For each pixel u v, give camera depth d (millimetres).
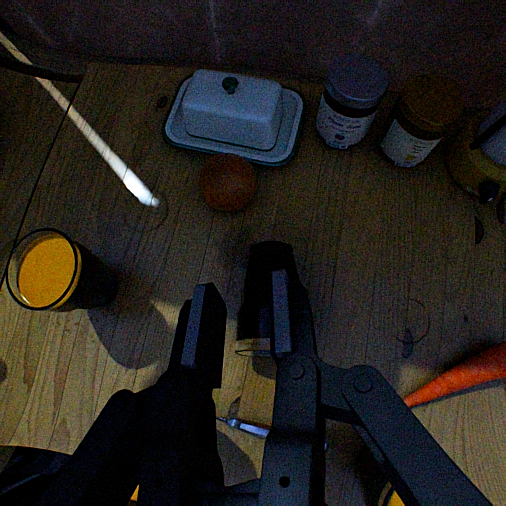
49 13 509
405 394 363
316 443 81
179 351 116
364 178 429
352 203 422
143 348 388
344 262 403
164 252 416
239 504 74
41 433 367
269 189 431
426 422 354
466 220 410
